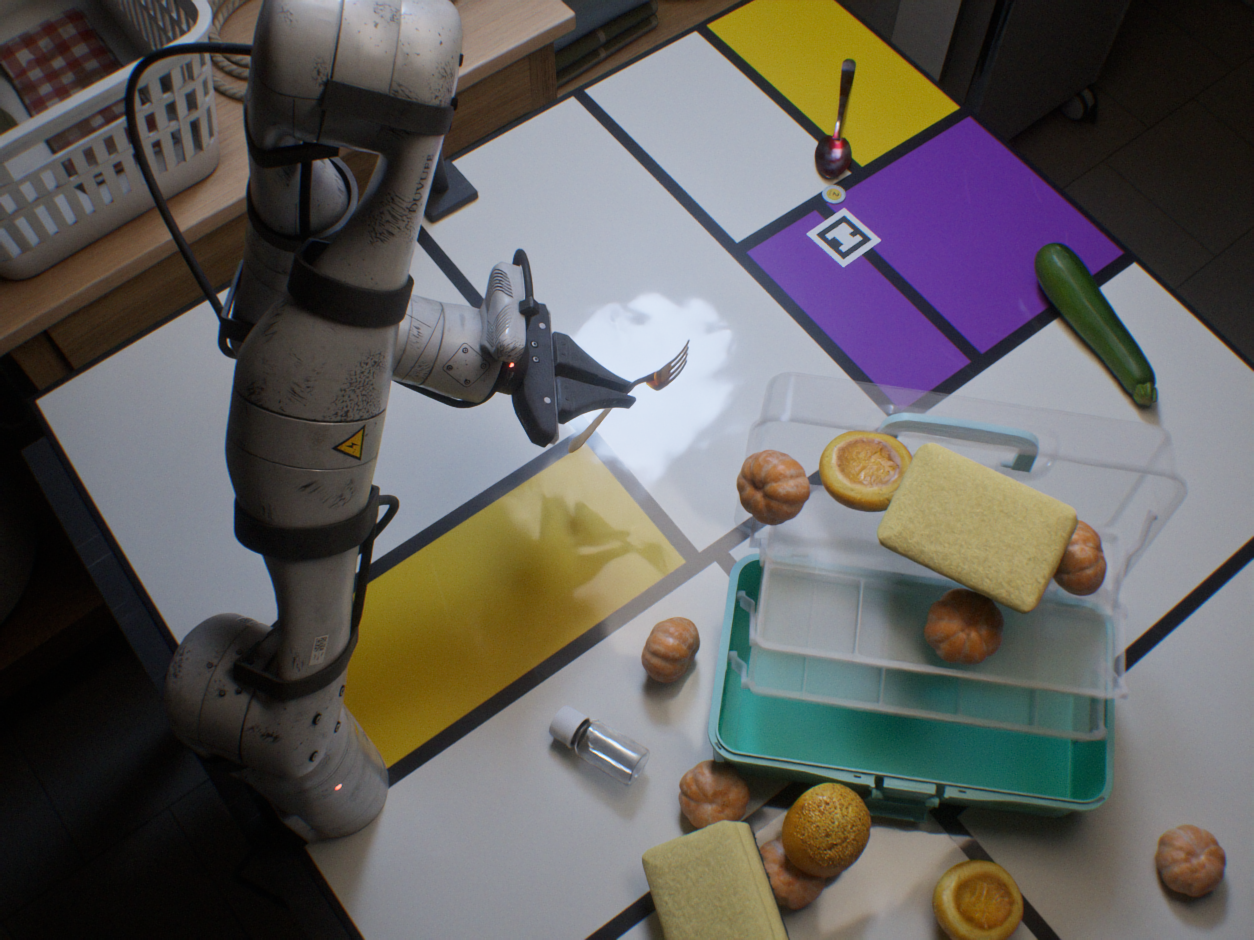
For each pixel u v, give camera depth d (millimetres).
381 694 1132
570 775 1099
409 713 1124
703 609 1171
